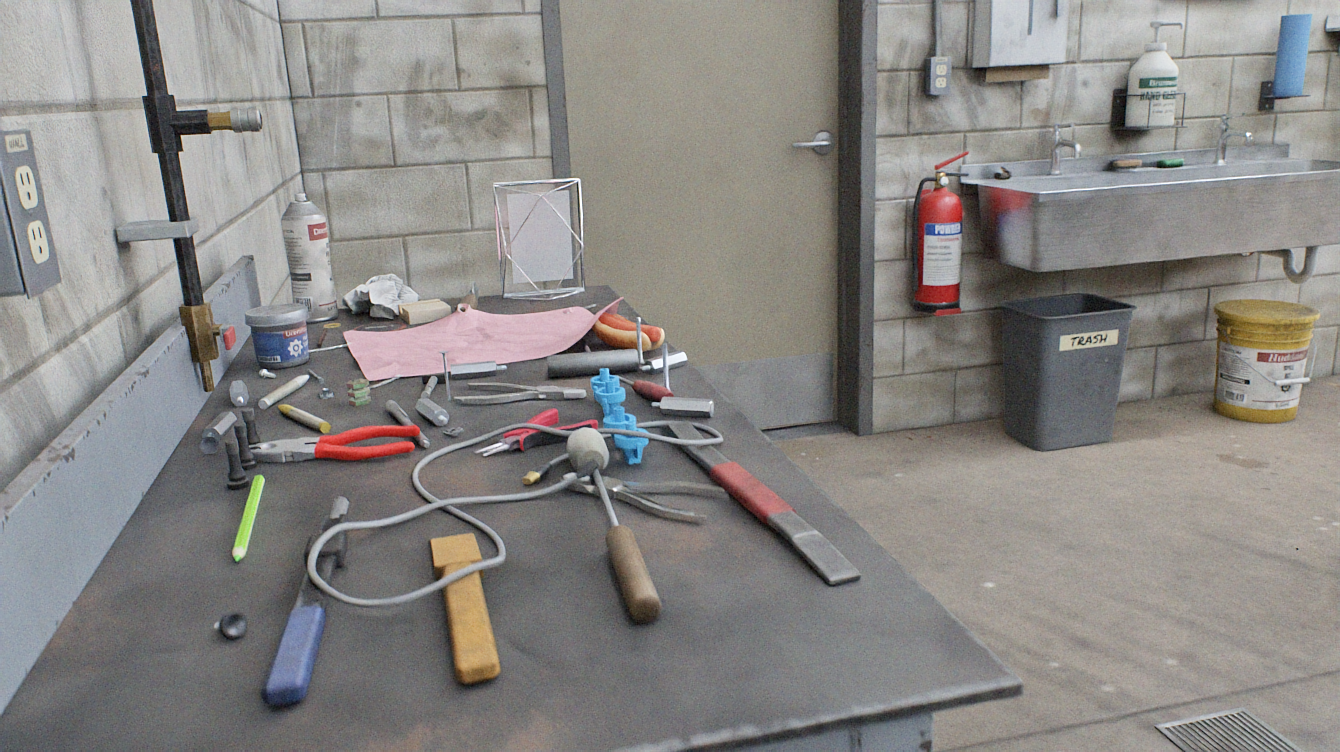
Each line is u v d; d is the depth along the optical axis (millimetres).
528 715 578
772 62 3311
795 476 903
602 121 3231
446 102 2961
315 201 2946
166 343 1068
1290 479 3044
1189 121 3557
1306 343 3451
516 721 573
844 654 623
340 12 2834
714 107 3304
